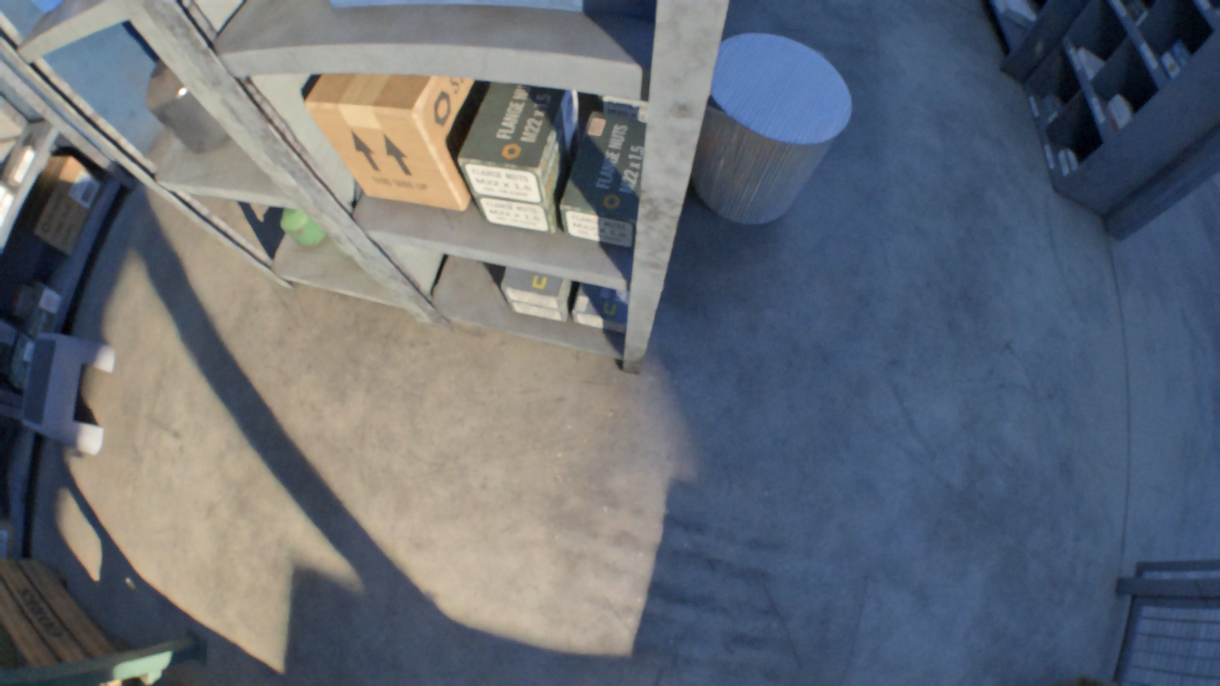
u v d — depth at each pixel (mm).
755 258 1113
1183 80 559
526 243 620
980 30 1442
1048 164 1217
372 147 522
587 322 949
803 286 1091
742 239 1129
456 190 592
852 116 1253
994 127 1267
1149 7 705
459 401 1022
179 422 1002
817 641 850
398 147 512
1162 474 881
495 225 629
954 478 943
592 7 291
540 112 515
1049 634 788
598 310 910
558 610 889
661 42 248
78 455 958
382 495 959
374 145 517
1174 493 853
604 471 975
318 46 300
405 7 307
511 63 296
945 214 1154
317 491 959
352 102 456
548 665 852
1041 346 1033
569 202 557
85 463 952
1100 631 760
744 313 1073
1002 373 1014
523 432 1001
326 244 1033
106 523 900
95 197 1132
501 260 630
